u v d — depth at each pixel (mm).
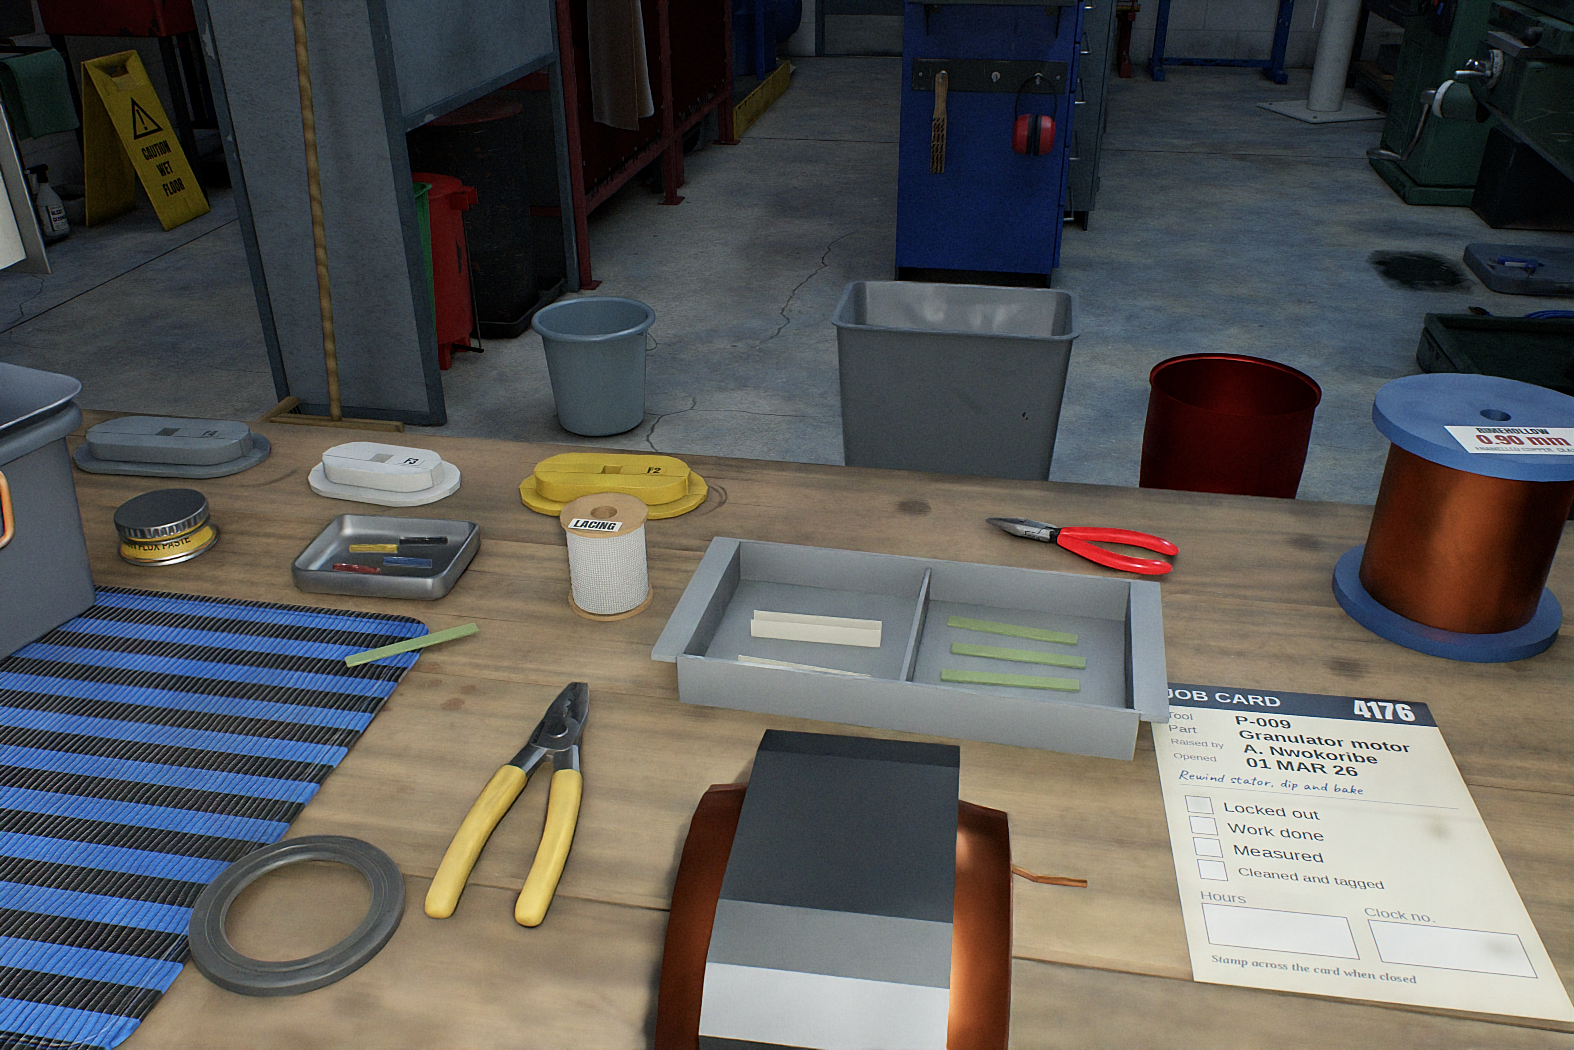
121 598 778
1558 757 643
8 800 616
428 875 579
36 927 545
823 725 670
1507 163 4423
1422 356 3358
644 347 2983
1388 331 3620
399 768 641
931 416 2314
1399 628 729
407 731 667
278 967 519
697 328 3674
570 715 662
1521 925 545
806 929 372
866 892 382
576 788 608
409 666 714
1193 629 747
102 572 812
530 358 3474
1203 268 4141
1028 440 2304
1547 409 717
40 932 542
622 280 4067
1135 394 3231
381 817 609
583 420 2986
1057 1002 511
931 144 3691
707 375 3359
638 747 655
